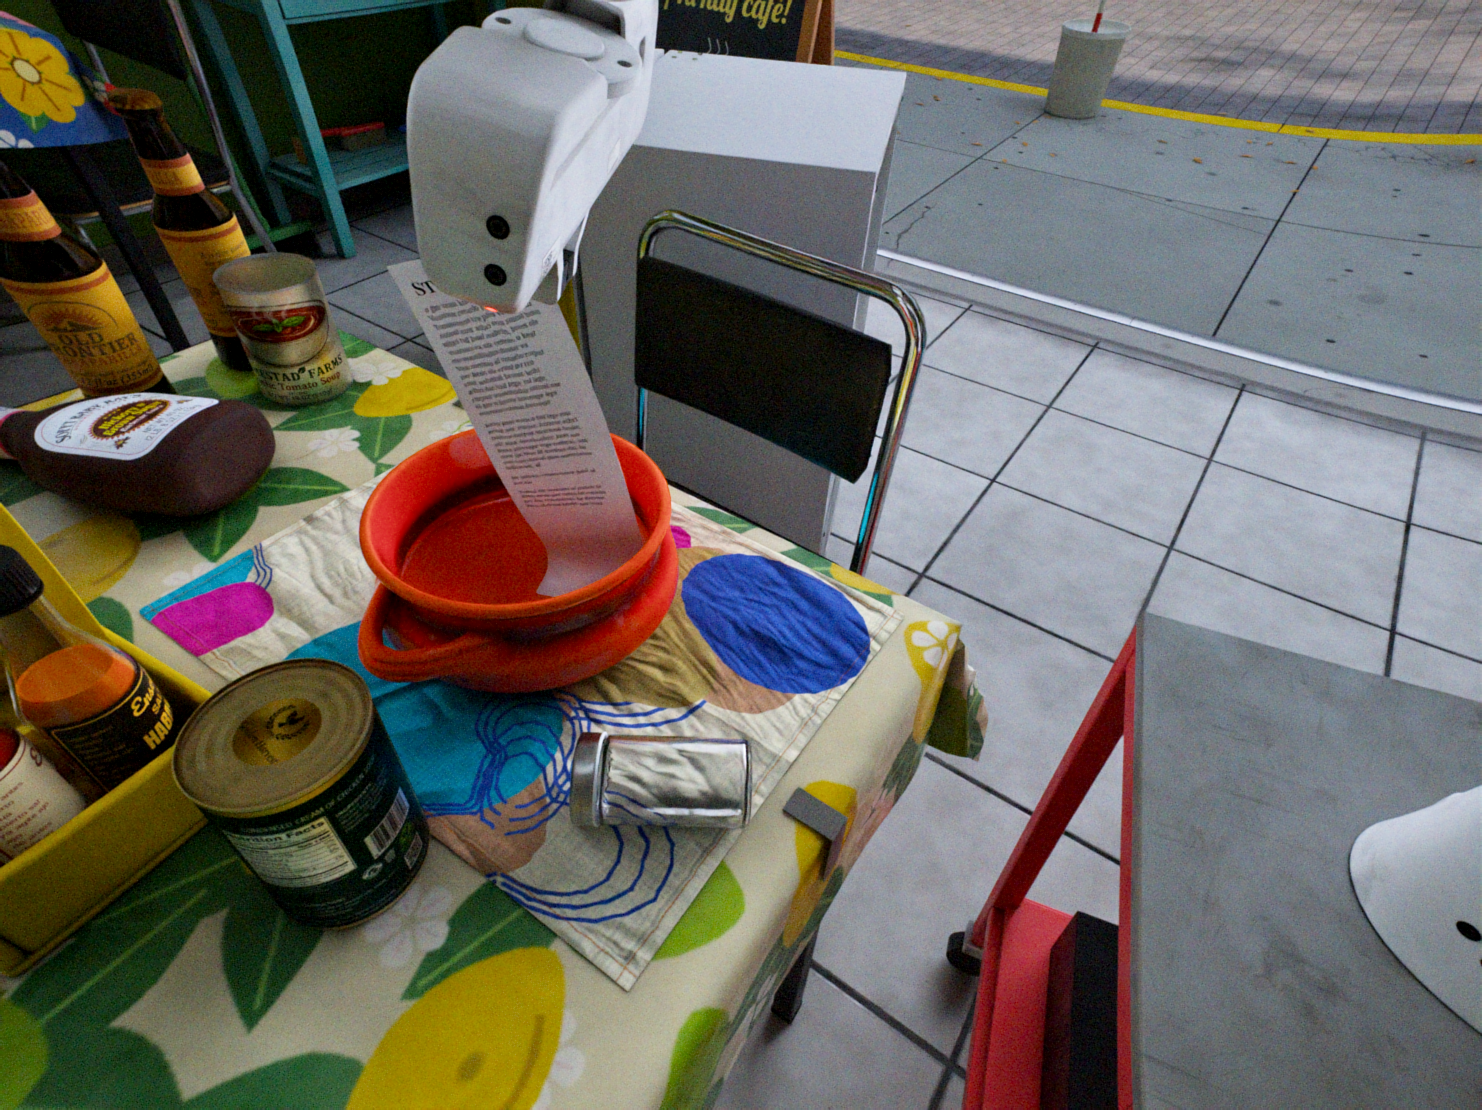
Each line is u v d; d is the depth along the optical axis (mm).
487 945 431
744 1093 1033
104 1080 393
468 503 643
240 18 2565
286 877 392
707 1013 411
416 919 440
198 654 563
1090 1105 764
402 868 437
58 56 1587
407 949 429
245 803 353
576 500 537
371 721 385
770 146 1068
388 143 2904
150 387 728
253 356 754
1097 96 4095
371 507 540
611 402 1331
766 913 447
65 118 1611
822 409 918
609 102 371
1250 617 1663
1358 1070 455
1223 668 647
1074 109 4123
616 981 419
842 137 1104
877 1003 1112
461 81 278
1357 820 556
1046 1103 826
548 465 511
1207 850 535
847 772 512
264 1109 382
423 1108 381
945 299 2670
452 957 426
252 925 436
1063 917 985
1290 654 660
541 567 619
